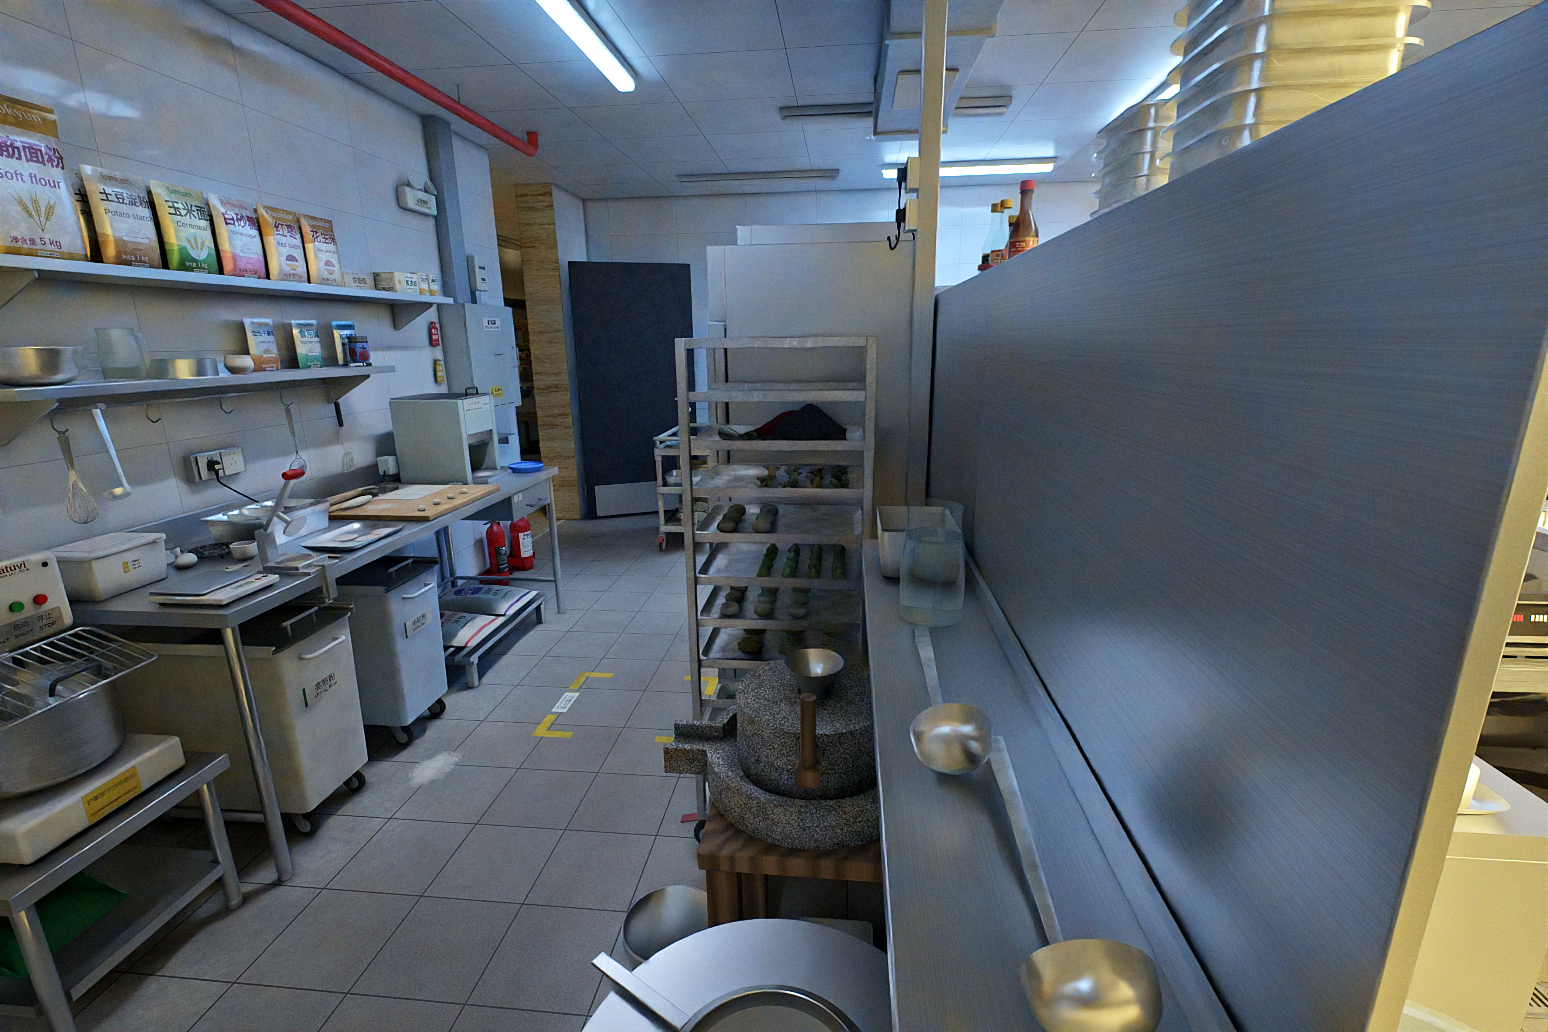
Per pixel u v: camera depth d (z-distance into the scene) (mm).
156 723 2102
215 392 2517
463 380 3958
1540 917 963
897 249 2092
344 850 2128
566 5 2399
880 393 2205
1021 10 2591
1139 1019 436
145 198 2029
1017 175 5276
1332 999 368
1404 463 325
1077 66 3141
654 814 2271
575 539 5421
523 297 8680
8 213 1698
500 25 2657
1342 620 364
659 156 4591
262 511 2424
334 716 2237
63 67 2016
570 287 5508
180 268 2140
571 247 5725
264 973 1716
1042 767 785
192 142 2415
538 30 2704
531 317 5598
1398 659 327
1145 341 611
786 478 2050
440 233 3850
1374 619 343
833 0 2495
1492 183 283
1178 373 549
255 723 1890
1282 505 416
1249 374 452
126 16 2189
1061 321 852
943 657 1056
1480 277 288
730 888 1280
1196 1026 480
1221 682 480
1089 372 751
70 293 2043
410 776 2487
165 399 2250
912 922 580
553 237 5420
